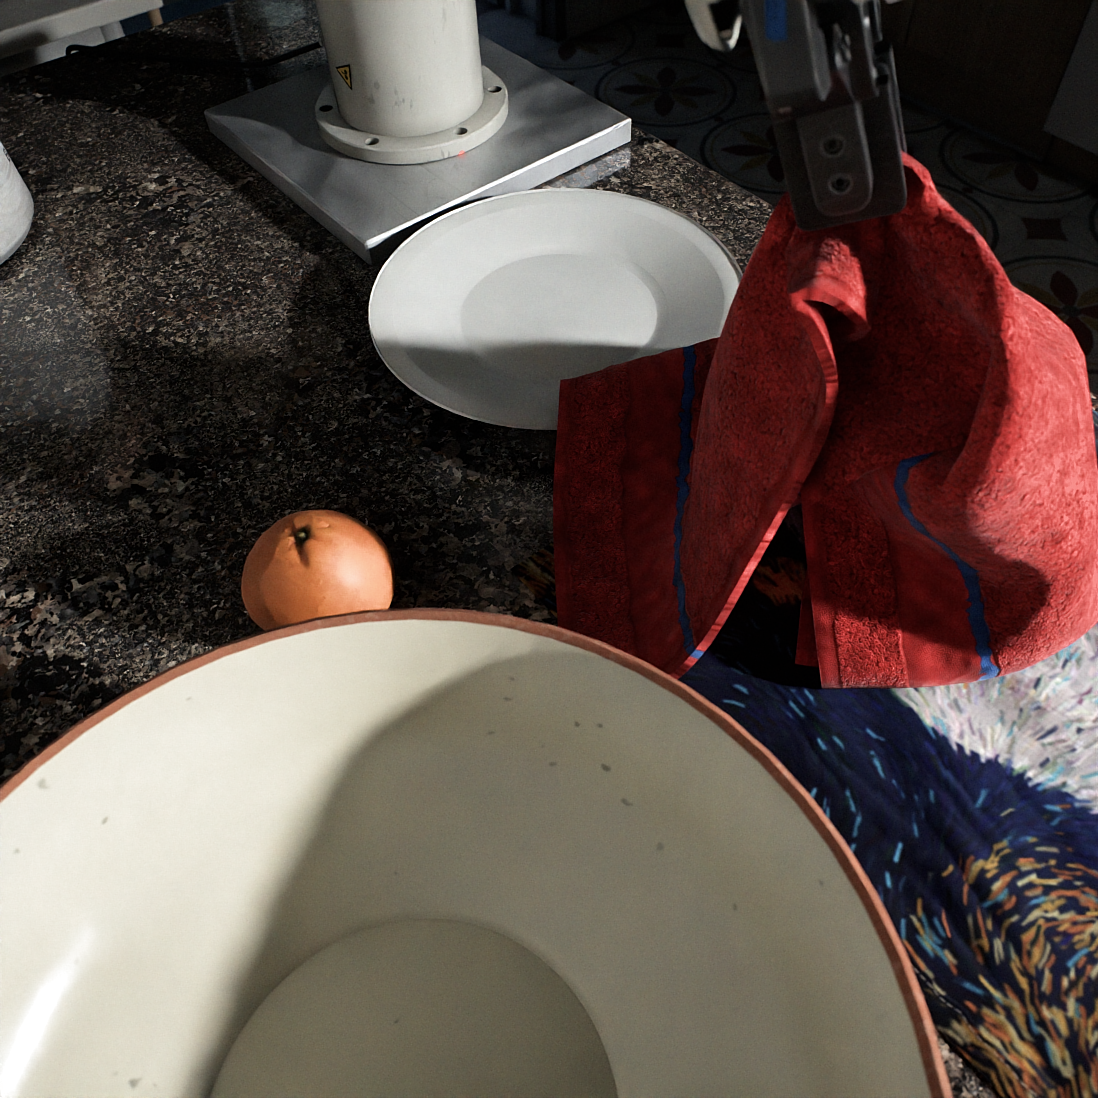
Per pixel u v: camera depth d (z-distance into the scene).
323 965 0.312
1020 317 0.272
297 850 0.319
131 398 0.491
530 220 0.551
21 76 0.712
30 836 0.273
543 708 0.308
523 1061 0.293
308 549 0.360
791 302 0.279
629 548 0.413
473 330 0.504
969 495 0.286
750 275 0.314
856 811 0.342
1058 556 0.318
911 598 0.358
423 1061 0.294
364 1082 0.291
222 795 0.312
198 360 0.507
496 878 0.319
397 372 0.469
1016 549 0.312
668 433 0.439
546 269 0.535
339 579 0.362
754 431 0.321
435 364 0.477
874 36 0.263
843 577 0.365
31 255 0.571
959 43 2.179
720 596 0.332
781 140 0.272
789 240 0.305
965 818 0.339
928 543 0.340
